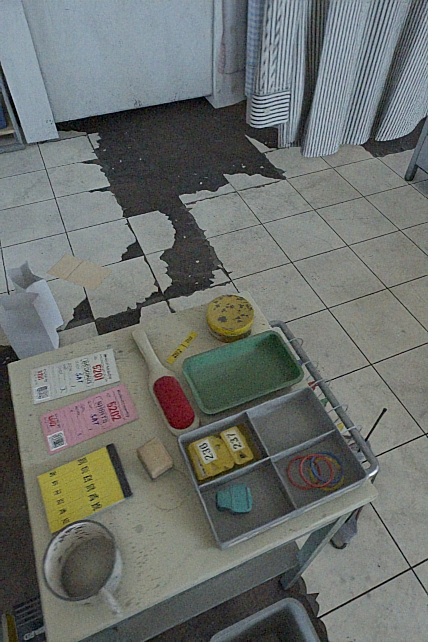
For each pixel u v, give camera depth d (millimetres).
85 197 2529
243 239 2298
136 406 754
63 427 726
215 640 943
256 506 645
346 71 802
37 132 2830
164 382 754
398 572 1318
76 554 603
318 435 717
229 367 802
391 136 962
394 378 1756
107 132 3025
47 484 658
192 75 2995
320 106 834
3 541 1368
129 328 863
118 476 666
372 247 2263
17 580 1301
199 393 765
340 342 1870
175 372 798
